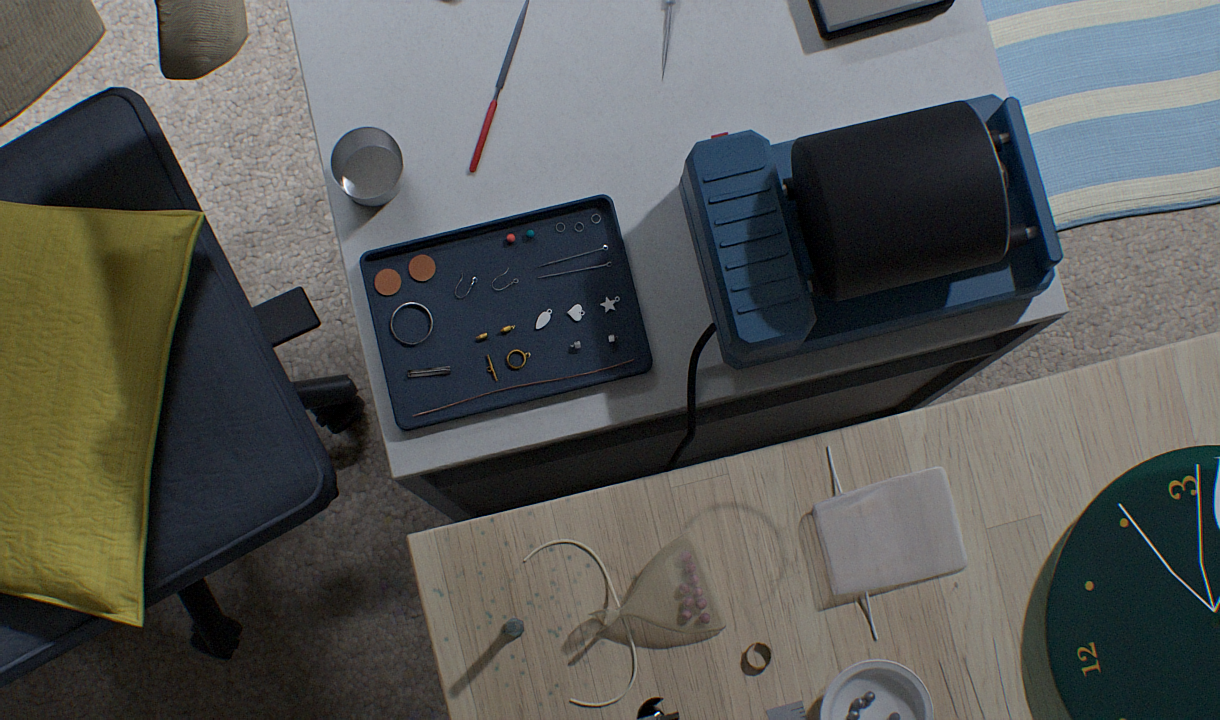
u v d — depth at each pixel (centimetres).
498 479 168.3
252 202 212.5
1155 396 132.9
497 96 135.7
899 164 118.1
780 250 123.7
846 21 134.1
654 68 136.2
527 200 134.9
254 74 214.6
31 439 156.6
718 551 131.4
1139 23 214.8
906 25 136.7
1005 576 131.1
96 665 205.3
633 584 131.1
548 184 135.0
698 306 133.8
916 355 149.9
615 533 131.6
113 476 156.8
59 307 158.3
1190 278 211.2
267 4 215.8
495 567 131.3
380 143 134.7
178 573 162.3
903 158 118.3
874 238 118.1
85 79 214.6
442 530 131.7
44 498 155.9
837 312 129.3
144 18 215.6
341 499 207.9
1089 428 132.6
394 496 207.9
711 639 130.6
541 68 136.2
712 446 192.1
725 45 136.4
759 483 132.1
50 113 214.1
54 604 157.5
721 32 136.6
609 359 133.0
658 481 132.1
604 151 135.4
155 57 214.9
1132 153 212.6
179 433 162.8
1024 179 127.7
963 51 136.4
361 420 209.1
